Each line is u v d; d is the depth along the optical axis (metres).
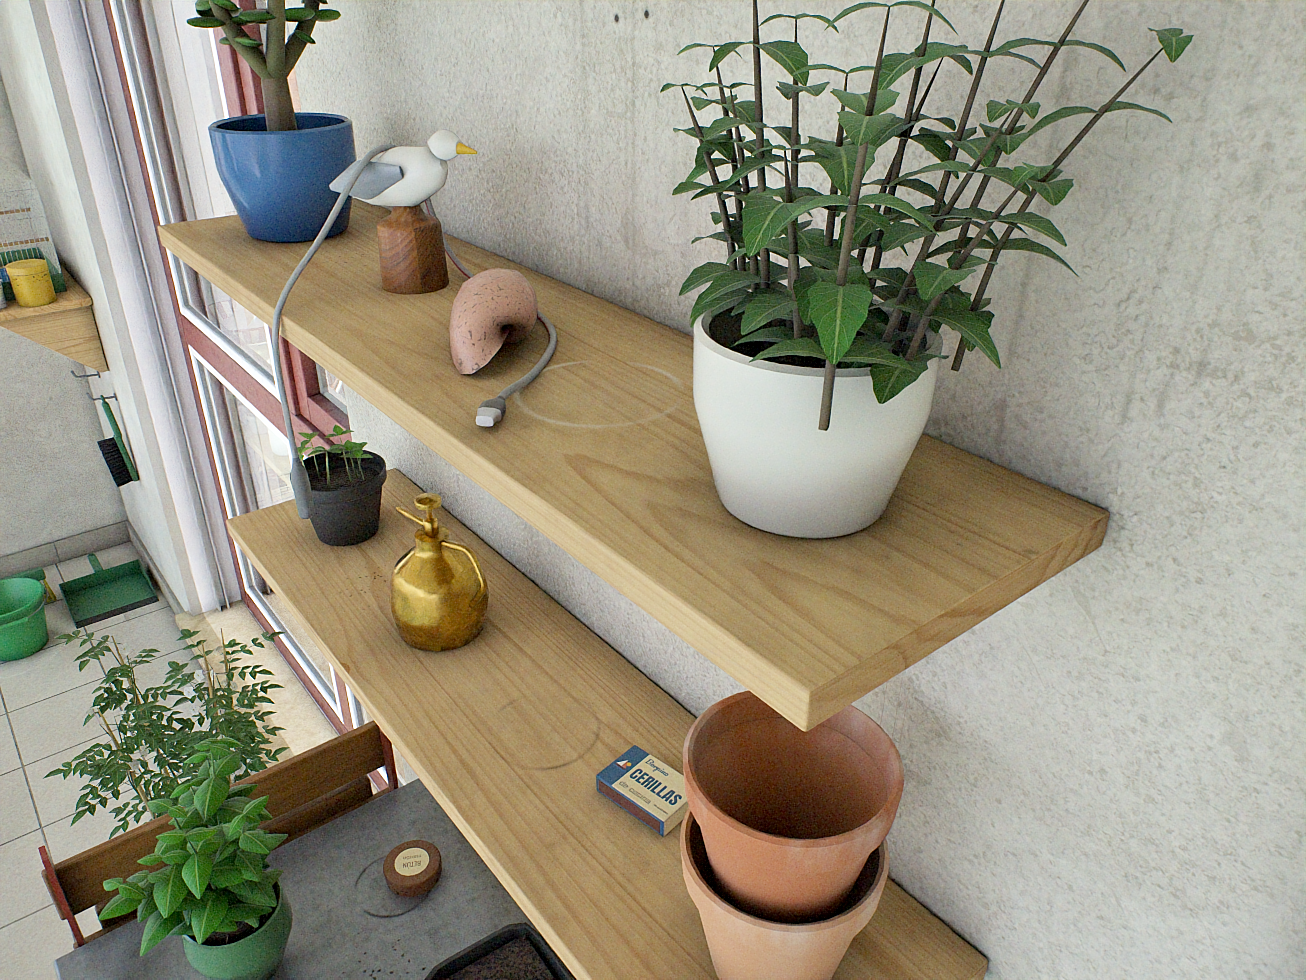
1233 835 0.414
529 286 0.580
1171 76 0.346
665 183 0.583
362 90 0.877
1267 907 0.411
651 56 0.560
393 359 0.563
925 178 0.440
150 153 2.204
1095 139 0.374
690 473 0.441
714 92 0.529
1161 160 0.358
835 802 0.527
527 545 0.883
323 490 0.925
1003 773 0.508
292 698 2.489
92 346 2.609
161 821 1.097
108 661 2.802
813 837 0.542
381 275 0.681
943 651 0.517
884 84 0.347
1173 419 0.383
